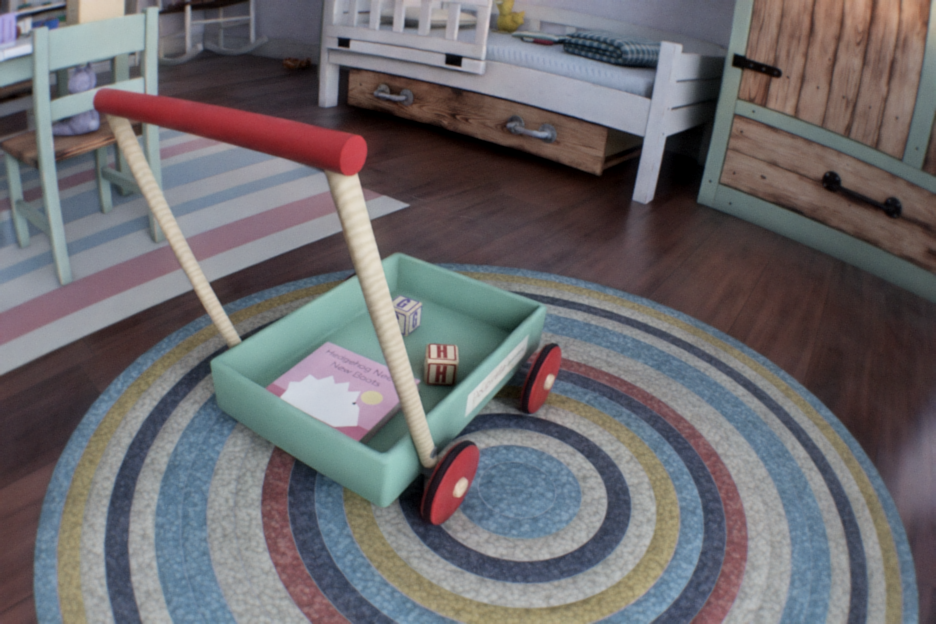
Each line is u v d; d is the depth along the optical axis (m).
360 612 0.567
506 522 0.702
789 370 1.051
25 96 1.574
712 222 1.719
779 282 1.402
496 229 1.478
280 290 1.122
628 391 0.956
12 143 1.018
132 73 3.263
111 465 0.682
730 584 0.619
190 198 1.481
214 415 0.805
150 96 0.429
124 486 0.657
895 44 1.265
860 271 1.556
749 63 1.586
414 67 2.117
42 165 0.913
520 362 0.868
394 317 0.468
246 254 1.235
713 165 1.787
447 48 1.971
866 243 1.539
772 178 1.676
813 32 1.419
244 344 0.734
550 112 1.871
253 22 3.621
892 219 1.457
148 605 0.517
